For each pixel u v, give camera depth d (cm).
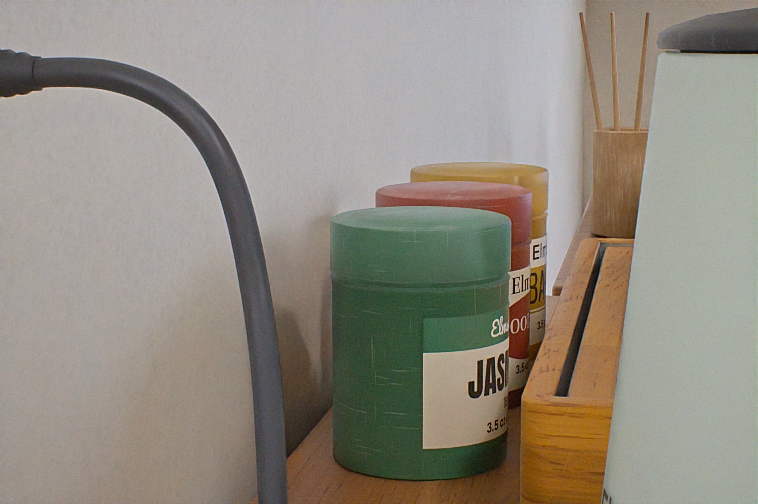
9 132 41.5
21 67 30.0
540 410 55.2
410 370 62.2
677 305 33.1
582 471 55.1
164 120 54.3
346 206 86.1
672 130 33.7
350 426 64.0
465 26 134.8
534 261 83.7
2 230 41.2
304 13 74.9
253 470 67.7
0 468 41.5
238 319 64.6
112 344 49.8
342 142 84.5
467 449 63.2
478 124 146.3
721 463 31.9
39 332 43.9
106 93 48.6
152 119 53.1
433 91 117.3
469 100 139.0
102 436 49.1
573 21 290.3
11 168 41.7
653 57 333.8
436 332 62.0
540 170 84.3
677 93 33.6
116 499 50.6
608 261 88.5
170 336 55.7
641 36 333.6
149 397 53.6
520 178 82.2
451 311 62.0
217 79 60.6
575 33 297.7
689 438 32.6
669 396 33.3
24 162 42.5
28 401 43.3
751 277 31.4
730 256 31.8
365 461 63.6
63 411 45.8
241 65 64.0
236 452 64.9
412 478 62.9
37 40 43.2
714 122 32.3
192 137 29.6
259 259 29.7
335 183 83.0
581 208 338.5
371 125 92.8
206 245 59.8
